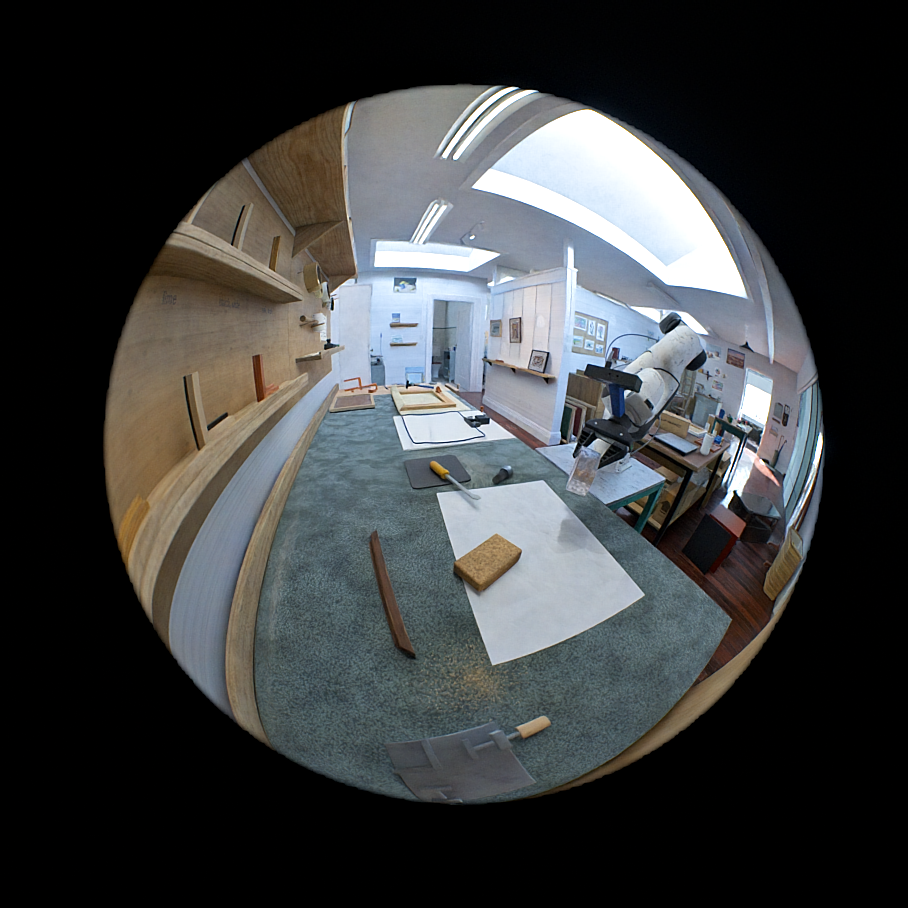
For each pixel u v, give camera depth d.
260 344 0.430
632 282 2.959
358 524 0.483
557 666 0.227
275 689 0.132
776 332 1.078
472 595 0.350
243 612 0.201
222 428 0.241
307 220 0.444
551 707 0.169
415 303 4.491
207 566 0.190
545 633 0.280
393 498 0.577
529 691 0.197
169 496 0.096
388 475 0.670
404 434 0.928
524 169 1.216
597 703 0.156
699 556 1.133
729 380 3.872
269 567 0.330
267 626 0.224
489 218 1.903
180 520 0.106
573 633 0.273
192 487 0.135
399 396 1.398
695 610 0.239
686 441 1.252
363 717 0.145
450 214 1.842
